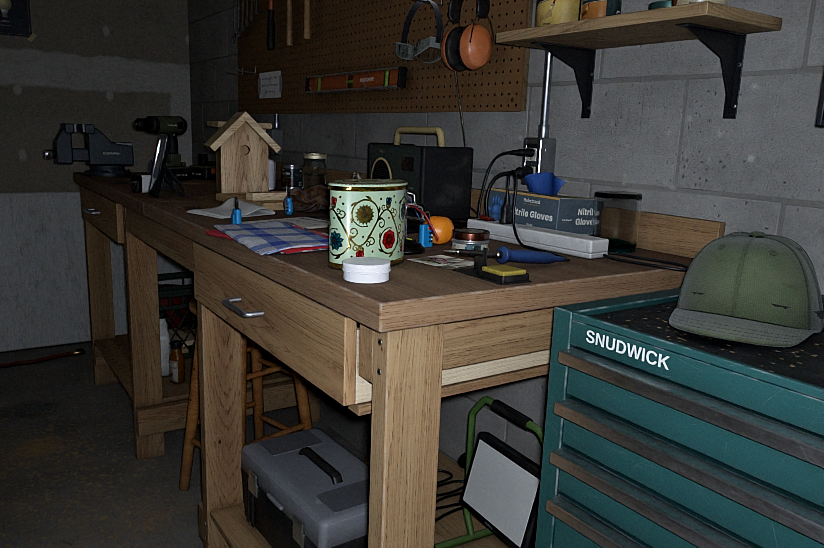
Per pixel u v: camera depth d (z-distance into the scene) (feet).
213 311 4.579
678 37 3.910
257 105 9.343
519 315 3.397
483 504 4.727
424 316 2.822
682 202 4.131
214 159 11.309
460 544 5.010
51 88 10.905
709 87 3.922
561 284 3.240
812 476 2.097
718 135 3.901
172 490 6.918
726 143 3.865
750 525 2.281
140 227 6.430
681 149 4.115
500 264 3.609
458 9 5.272
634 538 2.712
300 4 7.992
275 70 8.755
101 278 9.335
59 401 9.009
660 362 2.521
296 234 4.081
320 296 3.134
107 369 9.609
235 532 5.082
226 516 5.287
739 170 3.815
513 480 4.527
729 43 3.693
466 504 4.881
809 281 2.701
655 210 4.294
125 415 8.653
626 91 4.401
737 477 2.286
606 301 3.078
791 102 3.551
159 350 7.391
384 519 3.002
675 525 2.434
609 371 2.626
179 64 11.903
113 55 11.305
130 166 11.779
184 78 11.993
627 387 2.560
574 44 4.353
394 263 3.462
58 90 10.964
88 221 8.526
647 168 4.318
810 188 3.509
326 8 7.473
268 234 4.039
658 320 2.879
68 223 11.198
